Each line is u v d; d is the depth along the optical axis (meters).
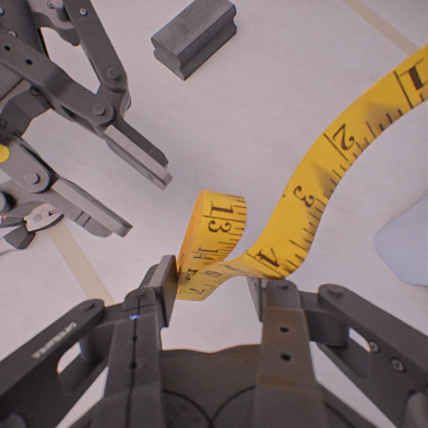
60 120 0.350
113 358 0.057
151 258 0.302
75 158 0.336
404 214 0.290
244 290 0.292
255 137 0.338
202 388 0.054
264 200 0.317
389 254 0.275
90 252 0.306
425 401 0.053
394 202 0.313
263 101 0.351
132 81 0.363
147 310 0.082
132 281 0.297
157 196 0.321
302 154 0.331
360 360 0.078
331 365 0.271
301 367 0.050
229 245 0.102
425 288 0.288
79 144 0.341
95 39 0.107
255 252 0.081
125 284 0.296
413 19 0.379
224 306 0.288
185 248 0.128
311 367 0.050
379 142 0.332
